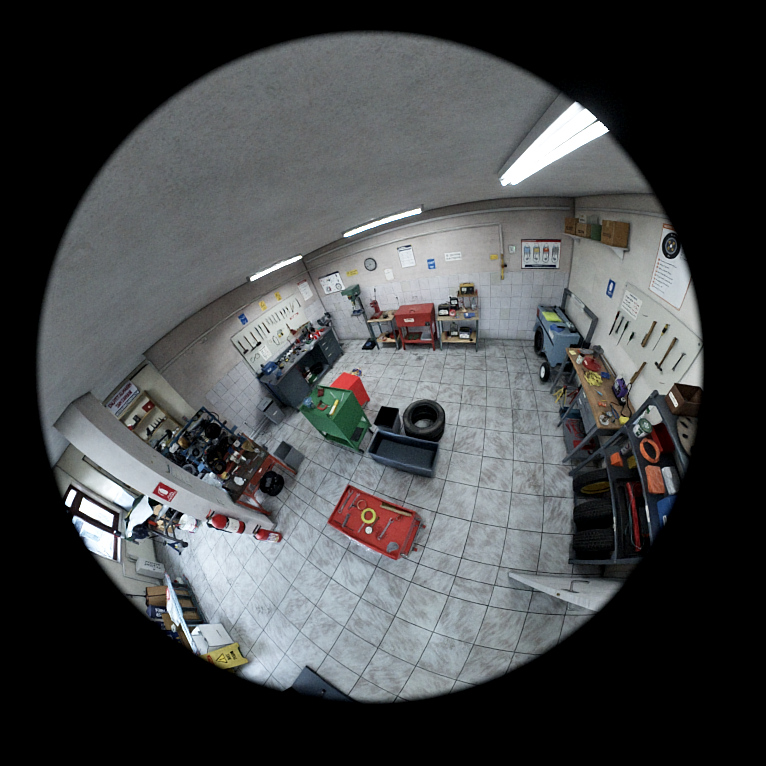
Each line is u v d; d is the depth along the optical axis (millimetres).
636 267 592
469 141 310
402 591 1061
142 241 197
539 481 1379
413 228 2730
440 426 2106
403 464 1955
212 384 2639
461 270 2877
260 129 139
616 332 1020
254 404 3393
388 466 2246
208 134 95
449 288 3214
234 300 2874
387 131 251
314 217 931
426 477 1972
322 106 135
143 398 2373
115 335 445
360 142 282
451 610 788
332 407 2100
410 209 1753
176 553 1447
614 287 962
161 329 1326
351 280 4040
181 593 830
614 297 993
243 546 1659
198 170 150
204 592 1008
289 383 3443
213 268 829
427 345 4014
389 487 2019
